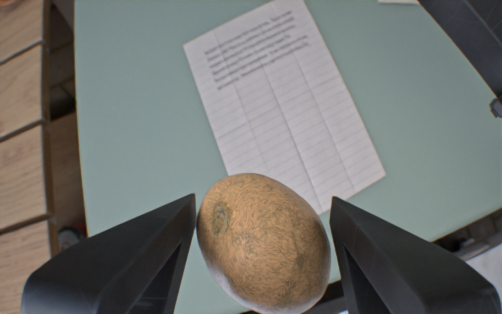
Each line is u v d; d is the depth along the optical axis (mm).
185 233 133
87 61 382
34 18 429
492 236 773
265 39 373
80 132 363
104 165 352
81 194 893
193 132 355
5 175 378
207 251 131
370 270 102
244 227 121
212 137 353
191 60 372
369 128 347
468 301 70
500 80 127
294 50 369
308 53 367
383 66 362
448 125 344
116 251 91
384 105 352
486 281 74
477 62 133
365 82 359
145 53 379
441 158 337
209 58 372
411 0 377
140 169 350
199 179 344
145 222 111
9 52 420
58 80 964
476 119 344
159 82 370
